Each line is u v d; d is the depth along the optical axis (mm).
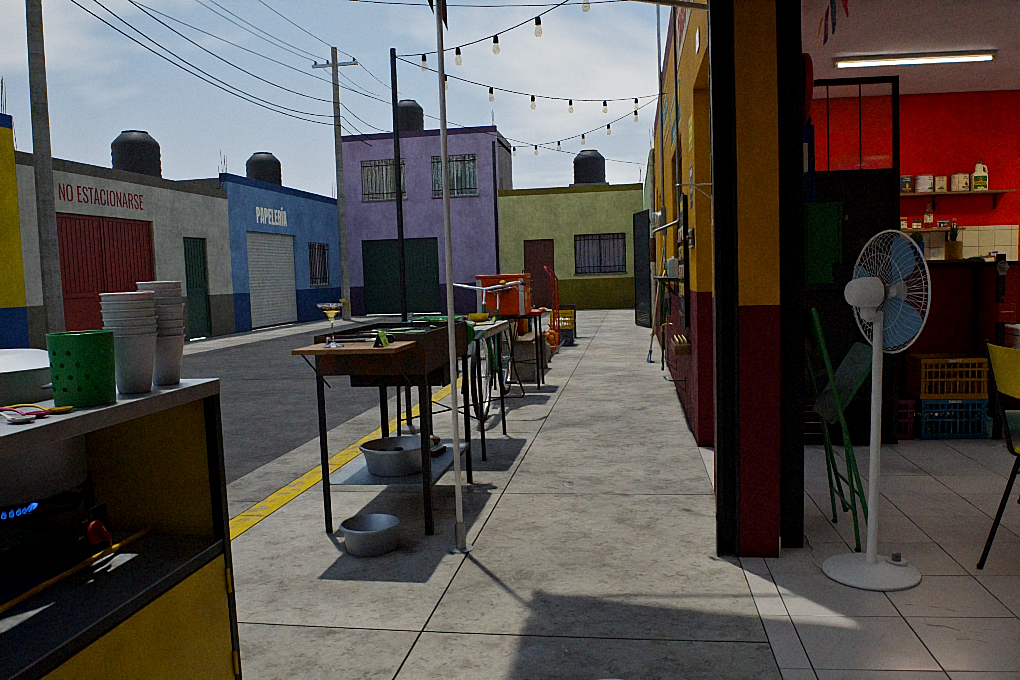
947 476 3923
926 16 5066
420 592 2733
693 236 4788
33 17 10152
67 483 1428
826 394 3173
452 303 3060
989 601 2453
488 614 2535
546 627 2426
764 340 2861
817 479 3980
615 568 2893
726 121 2861
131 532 1663
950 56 5943
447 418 6106
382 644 2346
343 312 21670
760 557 2939
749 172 2812
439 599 2671
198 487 1629
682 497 3765
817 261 2929
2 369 1325
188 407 1615
